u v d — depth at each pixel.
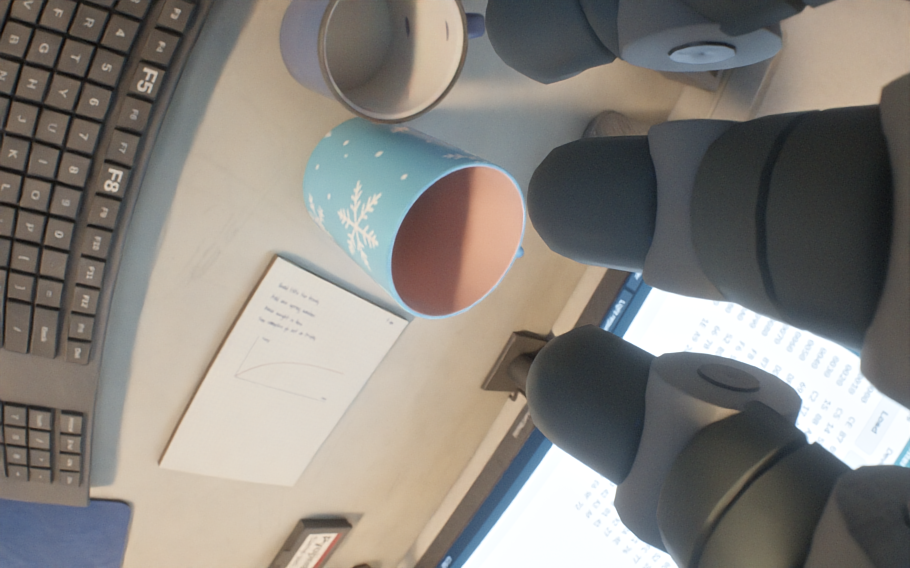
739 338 0.330
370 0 0.273
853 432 0.258
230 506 0.423
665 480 0.057
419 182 0.235
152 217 0.262
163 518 0.376
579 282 0.615
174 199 0.266
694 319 0.357
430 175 0.235
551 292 0.571
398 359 0.466
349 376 0.427
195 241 0.289
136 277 0.272
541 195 0.085
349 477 0.514
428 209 0.359
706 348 0.346
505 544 0.431
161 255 0.277
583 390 0.075
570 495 0.399
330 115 0.304
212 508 0.409
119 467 0.323
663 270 0.068
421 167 0.242
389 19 0.288
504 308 0.529
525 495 0.428
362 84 0.303
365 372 0.437
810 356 0.290
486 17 0.075
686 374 0.065
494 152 0.409
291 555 0.496
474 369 0.553
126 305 0.276
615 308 0.405
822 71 0.427
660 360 0.070
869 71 0.385
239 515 0.437
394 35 0.295
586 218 0.078
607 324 0.408
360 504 0.555
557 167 0.082
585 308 0.426
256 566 0.495
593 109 0.456
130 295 0.275
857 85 0.396
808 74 0.439
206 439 0.360
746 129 0.052
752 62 0.059
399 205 0.235
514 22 0.068
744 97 0.472
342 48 0.281
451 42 0.252
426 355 0.489
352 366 0.423
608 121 0.475
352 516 0.558
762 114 0.478
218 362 0.335
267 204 0.309
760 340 0.318
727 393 0.059
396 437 0.528
